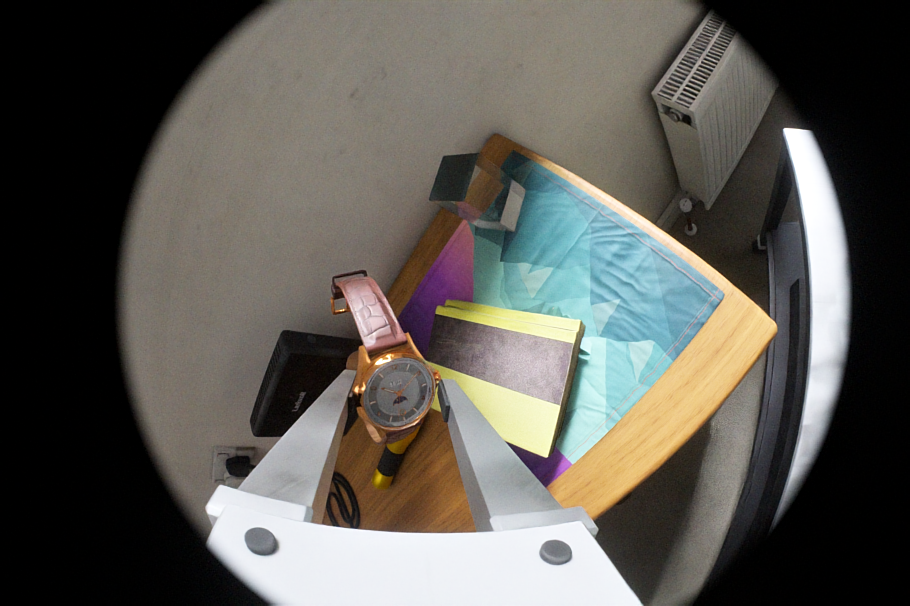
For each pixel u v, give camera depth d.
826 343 0.279
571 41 0.384
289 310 0.413
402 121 0.347
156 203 0.221
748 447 0.724
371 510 0.445
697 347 0.242
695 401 0.235
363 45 0.263
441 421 0.390
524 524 0.073
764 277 0.781
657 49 0.471
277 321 0.410
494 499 0.086
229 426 0.456
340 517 0.494
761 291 0.783
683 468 0.834
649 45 0.455
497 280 0.374
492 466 0.103
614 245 0.300
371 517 0.443
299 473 0.079
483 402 0.317
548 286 0.335
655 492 0.867
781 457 0.460
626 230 0.295
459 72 0.342
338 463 0.512
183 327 0.316
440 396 0.168
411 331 0.444
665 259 0.269
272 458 0.081
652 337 0.266
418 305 0.444
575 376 0.303
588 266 0.313
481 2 0.289
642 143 0.634
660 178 0.774
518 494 0.089
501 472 0.100
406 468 0.413
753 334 0.214
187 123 0.201
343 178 0.351
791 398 0.485
